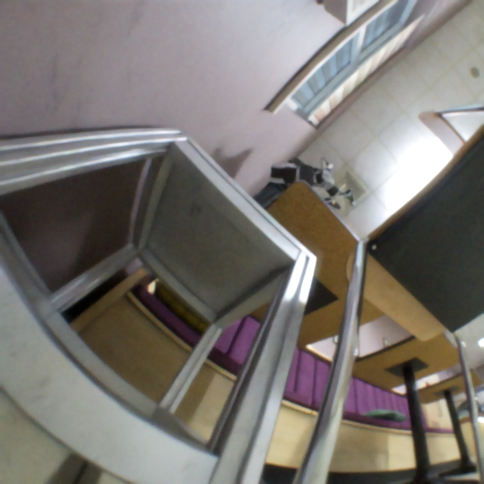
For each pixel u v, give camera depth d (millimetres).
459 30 1476
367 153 2552
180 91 268
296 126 1212
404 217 261
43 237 151
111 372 196
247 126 644
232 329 1104
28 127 73
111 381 184
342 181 2789
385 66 1649
